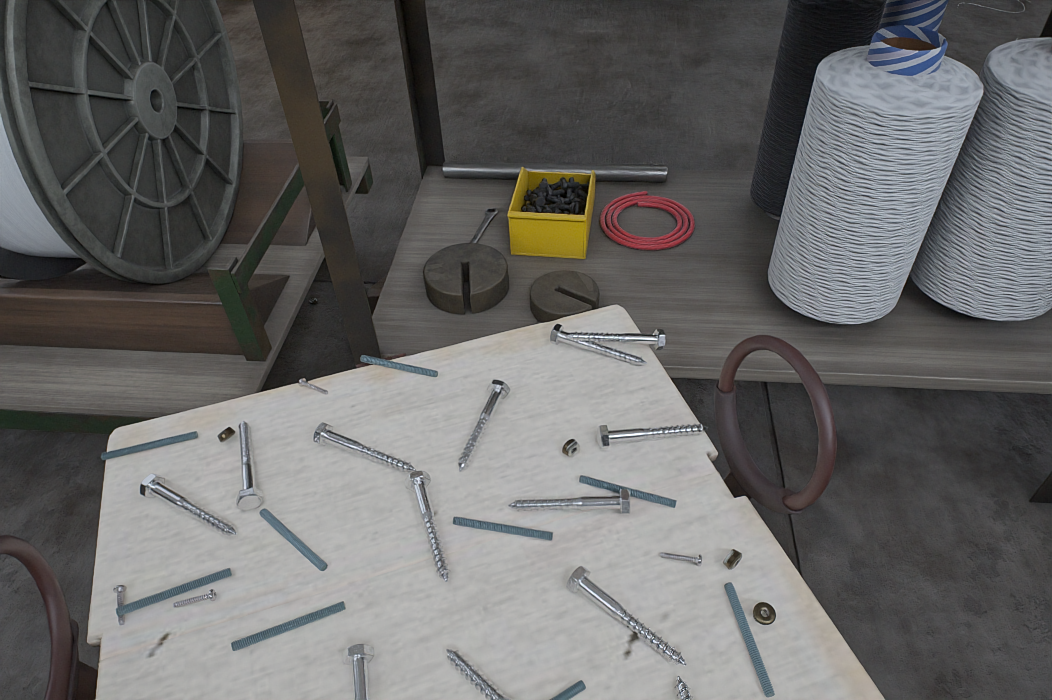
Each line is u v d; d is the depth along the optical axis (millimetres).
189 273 1020
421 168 1182
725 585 483
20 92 714
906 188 734
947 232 836
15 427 937
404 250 1044
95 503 1020
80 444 1097
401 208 1518
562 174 1102
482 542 517
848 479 1004
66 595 922
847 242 789
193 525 536
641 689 442
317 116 675
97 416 904
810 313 869
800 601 478
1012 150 737
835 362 858
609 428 586
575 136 1706
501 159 1644
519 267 1007
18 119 729
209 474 568
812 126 760
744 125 1714
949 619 860
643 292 960
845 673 445
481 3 2336
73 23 793
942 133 696
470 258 968
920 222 776
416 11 1041
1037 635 843
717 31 2110
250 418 607
